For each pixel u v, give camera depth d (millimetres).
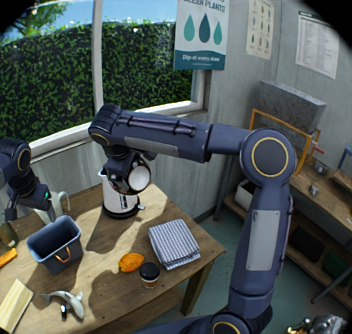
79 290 623
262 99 1377
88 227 858
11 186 338
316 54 1142
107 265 722
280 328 1172
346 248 1428
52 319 507
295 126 1249
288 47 1341
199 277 900
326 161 1512
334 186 1267
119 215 908
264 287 303
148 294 644
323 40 999
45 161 833
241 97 1469
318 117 1177
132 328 1048
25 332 427
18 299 518
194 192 1744
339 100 1174
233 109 1486
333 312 1146
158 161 1300
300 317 1211
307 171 1402
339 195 1180
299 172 1379
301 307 1289
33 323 469
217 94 1295
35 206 407
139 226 885
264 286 302
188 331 435
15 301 507
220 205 1986
